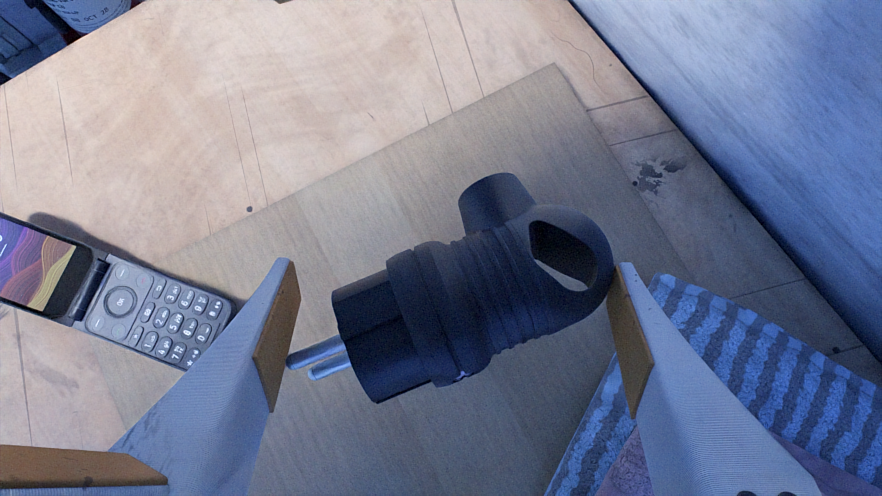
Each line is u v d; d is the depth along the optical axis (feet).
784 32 0.820
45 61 1.161
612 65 1.159
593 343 1.029
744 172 1.076
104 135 1.127
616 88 1.149
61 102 1.142
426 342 0.486
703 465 0.368
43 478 0.264
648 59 1.119
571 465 0.912
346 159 1.117
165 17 1.183
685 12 0.960
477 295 0.495
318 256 1.063
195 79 1.153
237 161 1.116
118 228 1.087
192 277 1.054
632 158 1.117
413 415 1.002
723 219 1.091
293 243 1.068
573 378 1.016
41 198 1.100
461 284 0.497
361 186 1.092
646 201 1.098
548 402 1.007
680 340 0.457
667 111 1.167
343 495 0.975
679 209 1.095
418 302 0.488
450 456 0.988
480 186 0.557
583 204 1.084
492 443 0.993
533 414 1.003
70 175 1.110
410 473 0.982
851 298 1.033
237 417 0.417
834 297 1.071
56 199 1.099
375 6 1.188
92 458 0.314
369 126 1.131
